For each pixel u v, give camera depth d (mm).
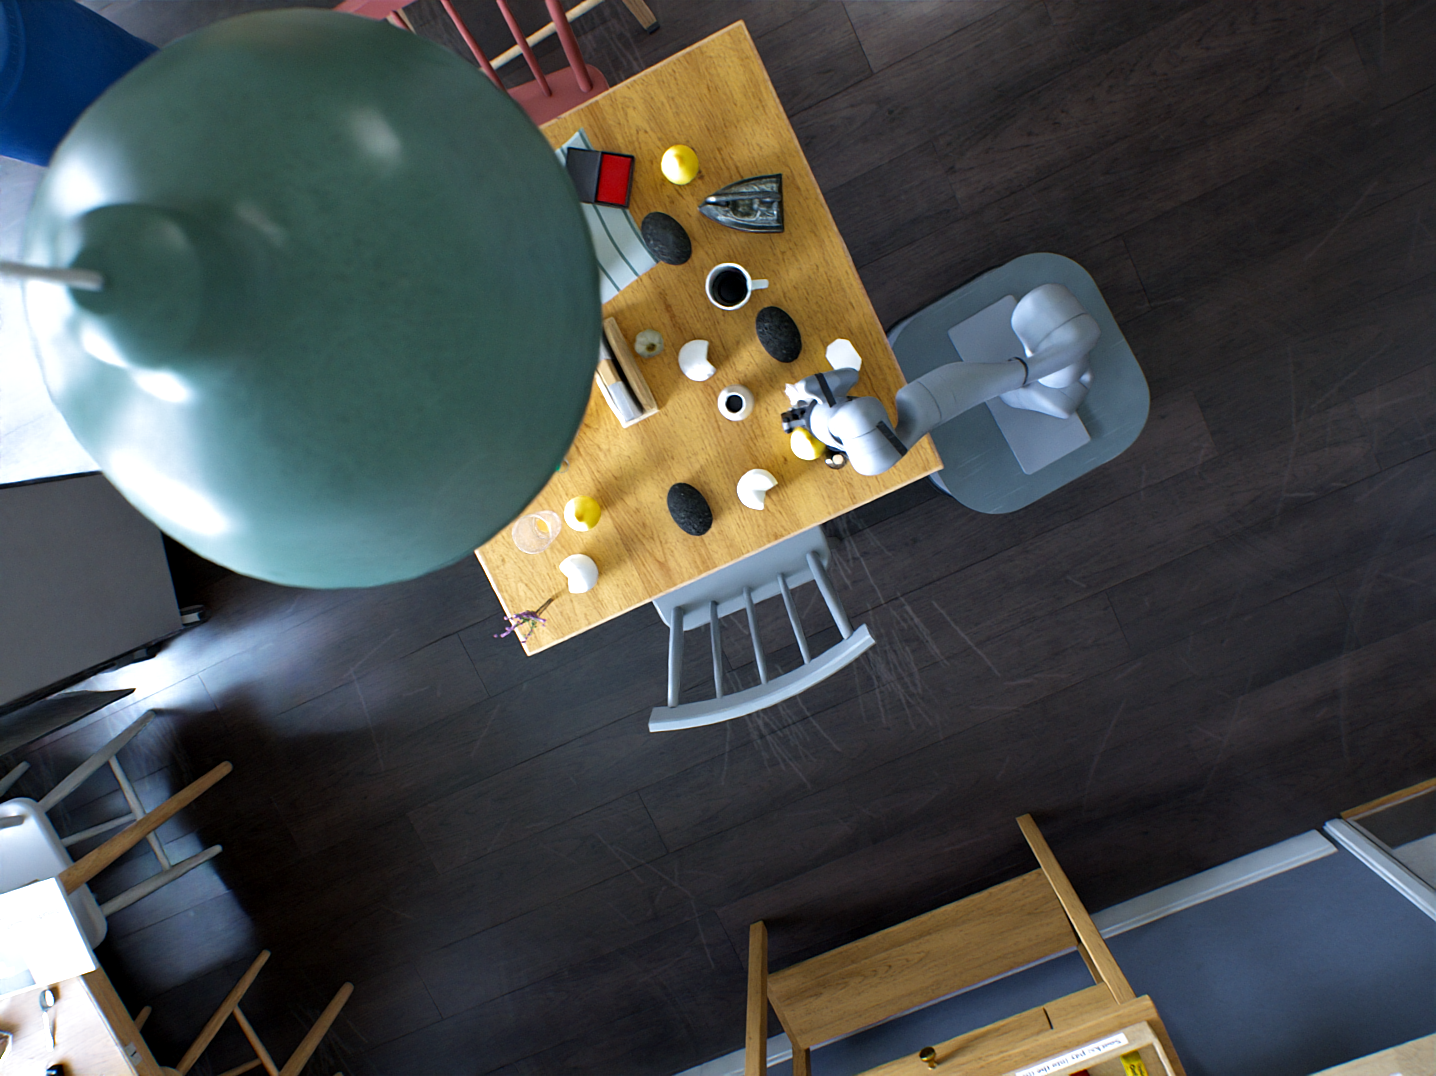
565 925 2649
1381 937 2072
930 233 2307
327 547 479
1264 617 2383
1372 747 2411
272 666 2598
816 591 2458
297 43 442
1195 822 2474
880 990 2393
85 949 1910
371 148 420
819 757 2523
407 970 2705
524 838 2620
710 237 1628
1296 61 2191
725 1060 2650
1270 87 2203
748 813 2561
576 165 1623
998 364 1329
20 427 2550
